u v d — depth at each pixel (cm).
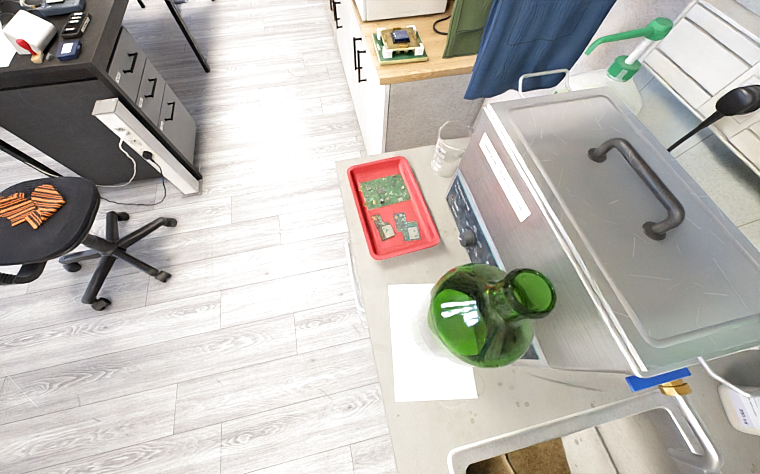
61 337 126.2
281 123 188.3
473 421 39.3
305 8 254.4
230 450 108.4
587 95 35.4
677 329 22.6
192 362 122.1
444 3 102.0
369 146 152.7
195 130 177.2
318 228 152.6
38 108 114.8
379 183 57.0
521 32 51.3
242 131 184.6
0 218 101.1
